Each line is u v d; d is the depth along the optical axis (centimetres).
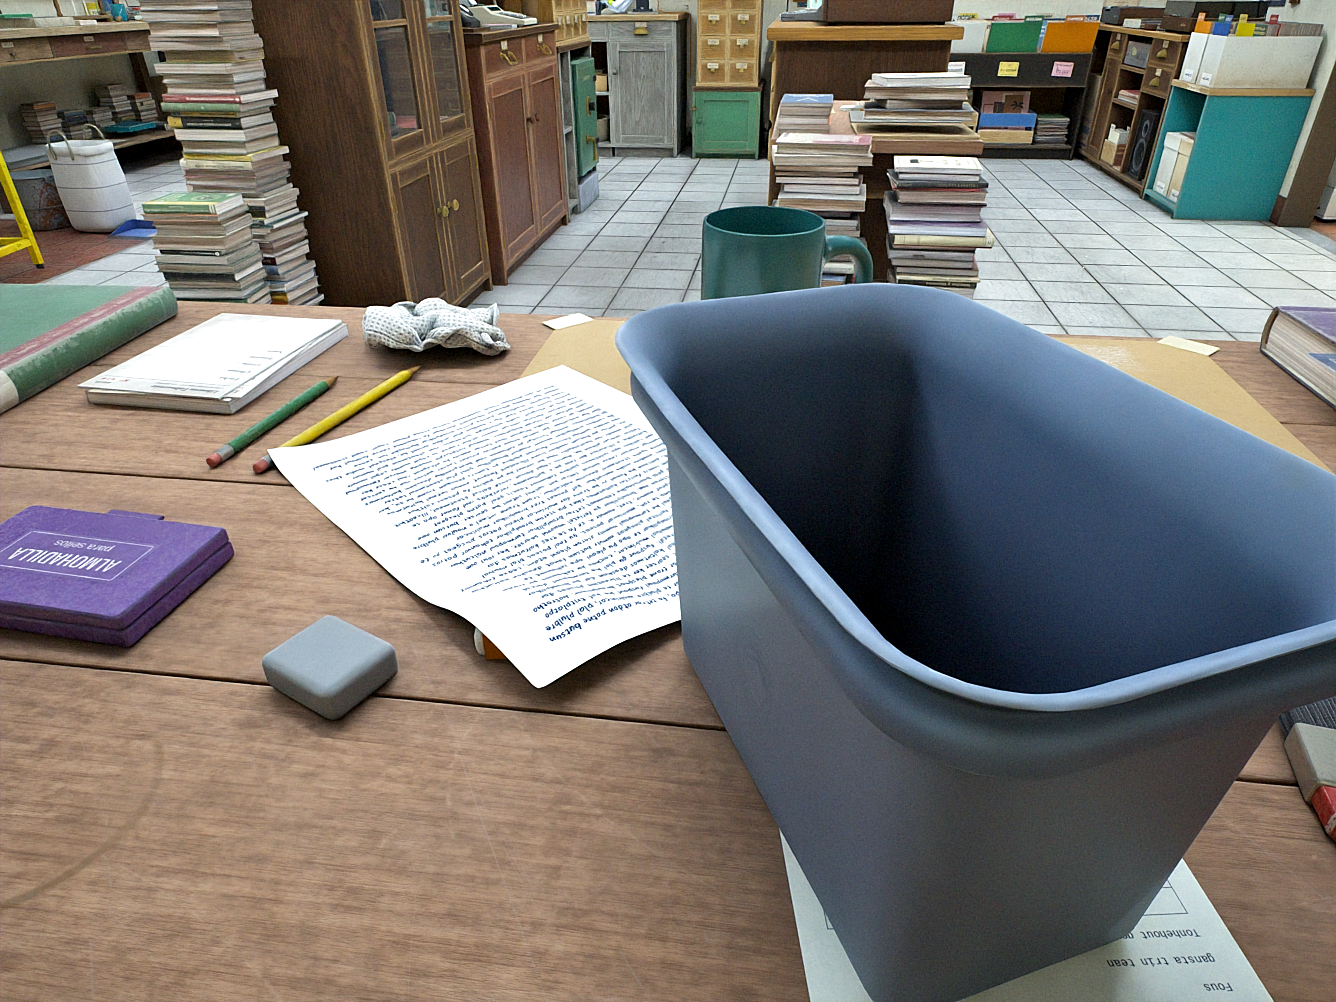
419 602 38.7
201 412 56.4
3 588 37.1
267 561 41.6
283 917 25.6
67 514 42.3
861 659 15.9
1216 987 23.5
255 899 26.1
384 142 253.0
